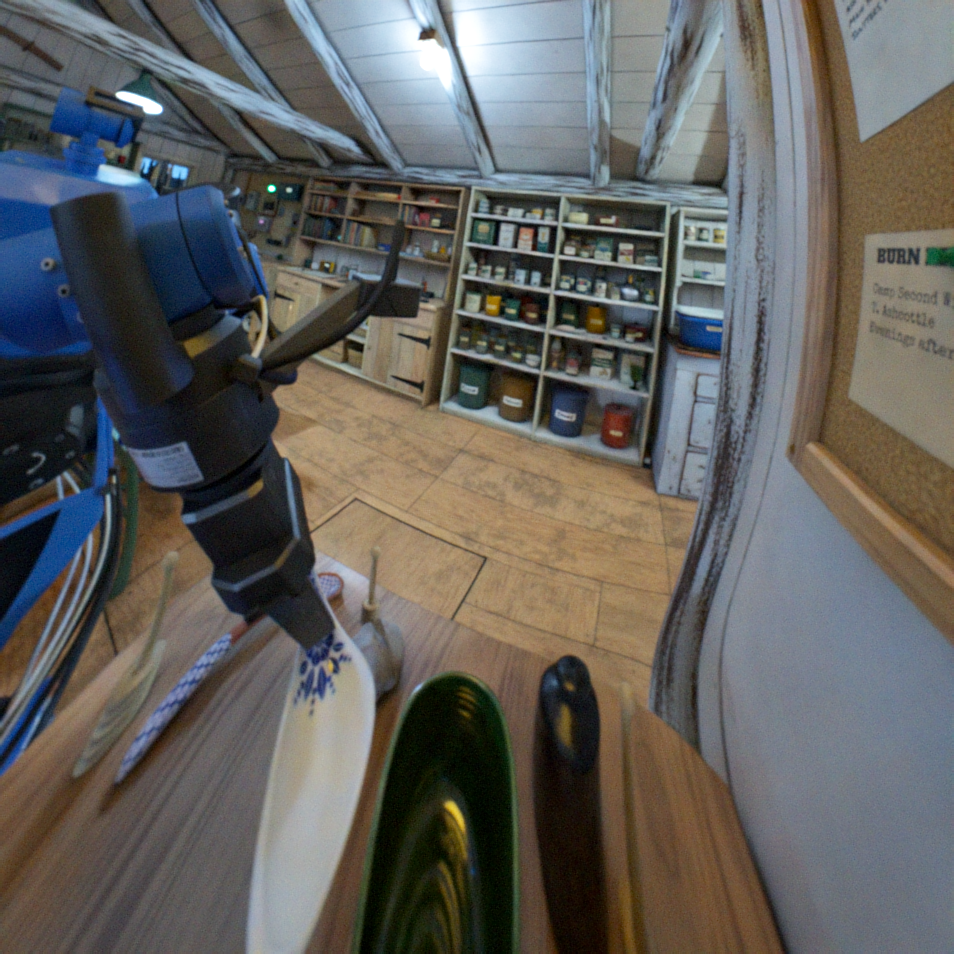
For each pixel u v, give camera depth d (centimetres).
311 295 304.5
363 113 277.9
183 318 15.7
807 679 14.4
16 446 30.0
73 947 15.9
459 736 18.1
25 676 31.0
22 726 28.9
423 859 16.3
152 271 14.4
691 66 104.1
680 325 198.9
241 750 18.2
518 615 91.1
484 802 16.8
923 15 11.9
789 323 27.3
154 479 12.4
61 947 15.9
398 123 293.5
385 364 266.0
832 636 13.2
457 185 313.4
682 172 248.2
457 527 135.3
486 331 260.3
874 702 11.9
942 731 10.3
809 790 14.9
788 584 16.5
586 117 233.4
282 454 161.3
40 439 31.4
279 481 18.2
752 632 18.5
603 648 77.9
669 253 252.0
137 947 15.7
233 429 15.1
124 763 18.0
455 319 261.4
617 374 241.8
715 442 33.4
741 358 32.9
